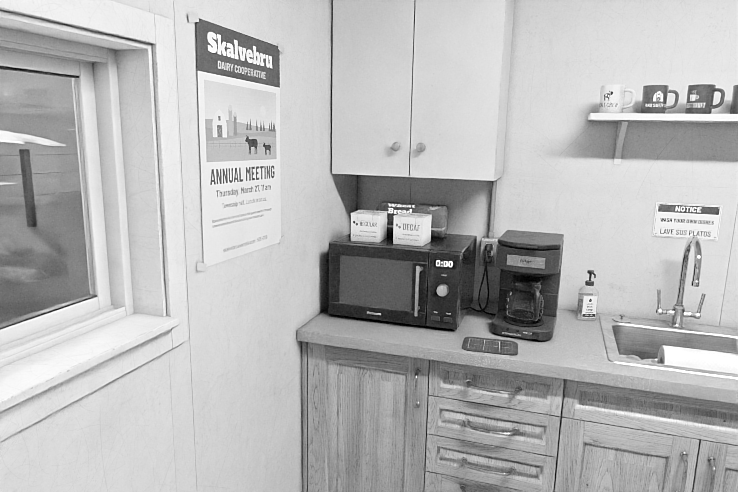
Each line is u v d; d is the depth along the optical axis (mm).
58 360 1047
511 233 2062
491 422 1877
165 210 1260
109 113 1218
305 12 1864
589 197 2193
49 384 974
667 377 1660
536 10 2128
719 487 1684
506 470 1892
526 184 2258
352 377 2007
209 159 1415
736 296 2096
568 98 2150
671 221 2115
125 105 1228
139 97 1213
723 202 2053
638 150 2108
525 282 1932
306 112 1934
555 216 2246
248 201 1612
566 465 1820
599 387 1740
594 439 1776
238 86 1513
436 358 1849
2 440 936
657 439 1715
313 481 2143
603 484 1794
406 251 1988
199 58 1344
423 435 1961
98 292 1277
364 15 2022
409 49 1995
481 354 1806
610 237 2196
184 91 1307
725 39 1958
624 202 2157
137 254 1293
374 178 2452
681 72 2018
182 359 1385
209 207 1433
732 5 1934
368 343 1917
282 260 1855
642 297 2200
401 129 2057
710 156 2039
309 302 2093
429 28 1960
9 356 1032
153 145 1224
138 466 1264
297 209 1930
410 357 1921
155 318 1292
